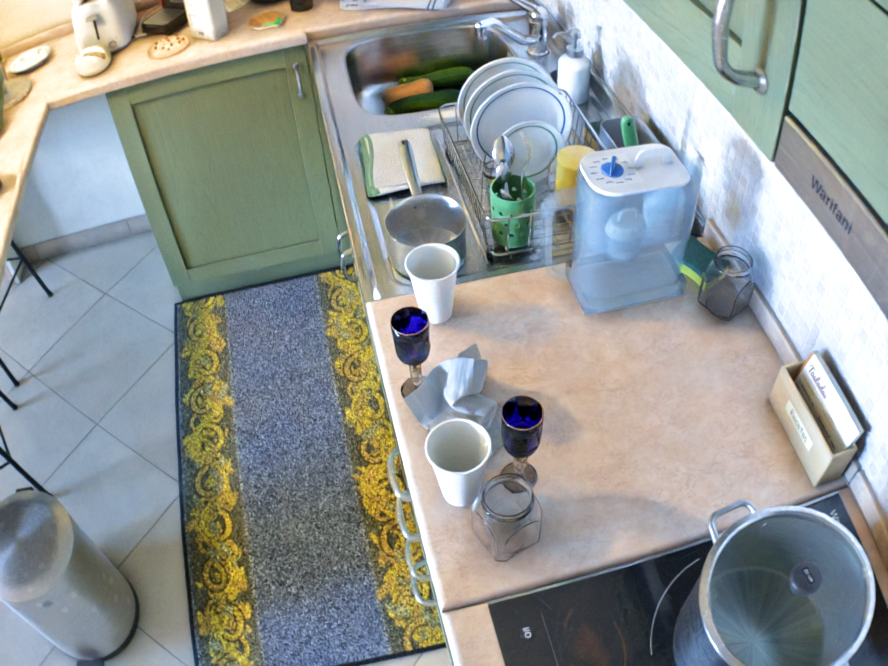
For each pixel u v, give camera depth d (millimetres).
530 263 1380
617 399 1139
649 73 1432
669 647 886
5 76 1851
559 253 1401
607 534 1001
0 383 2384
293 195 2337
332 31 1956
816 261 1026
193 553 1966
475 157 1594
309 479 2109
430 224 1442
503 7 2011
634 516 1015
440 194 1521
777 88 473
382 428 2203
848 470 1009
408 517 2018
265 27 1959
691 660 807
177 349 2426
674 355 1186
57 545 1532
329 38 1951
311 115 2135
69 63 1978
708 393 1136
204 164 2173
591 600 937
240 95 2038
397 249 1336
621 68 1557
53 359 2441
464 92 1479
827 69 410
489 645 912
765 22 460
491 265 1388
